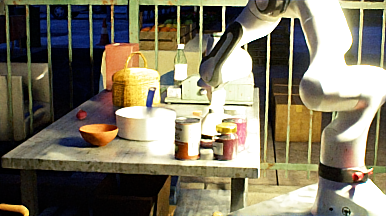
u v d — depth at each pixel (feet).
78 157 5.767
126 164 5.634
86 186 11.555
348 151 4.851
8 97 12.488
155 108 6.988
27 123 12.844
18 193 11.710
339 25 4.946
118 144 6.269
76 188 11.569
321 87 4.651
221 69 6.244
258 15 5.804
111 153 5.923
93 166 5.670
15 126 12.605
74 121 7.331
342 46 4.869
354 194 4.812
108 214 7.187
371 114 4.871
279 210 5.208
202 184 11.712
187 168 5.584
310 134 11.199
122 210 7.181
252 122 7.376
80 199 11.603
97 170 5.673
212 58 6.243
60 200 11.648
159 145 6.248
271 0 5.250
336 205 4.894
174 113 6.759
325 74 4.704
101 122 7.293
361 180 4.875
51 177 12.016
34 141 6.348
